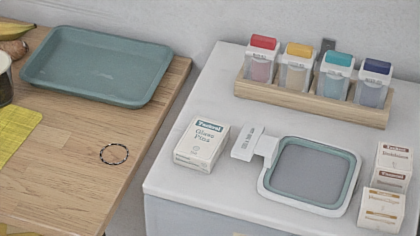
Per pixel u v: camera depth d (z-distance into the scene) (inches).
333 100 46.68
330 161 44.56
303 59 46.08
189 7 53.06
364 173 44.00
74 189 46.65
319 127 46.79
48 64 55.28
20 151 48.97
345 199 42.07
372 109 46.12
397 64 50.55
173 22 54.53
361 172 44.06
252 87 47.77
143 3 54.21
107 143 49.61
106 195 46.32
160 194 43.13
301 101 47.21
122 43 56.11
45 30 58.56
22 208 45.48
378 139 46.09
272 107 48.09
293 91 47.25
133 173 48.48
